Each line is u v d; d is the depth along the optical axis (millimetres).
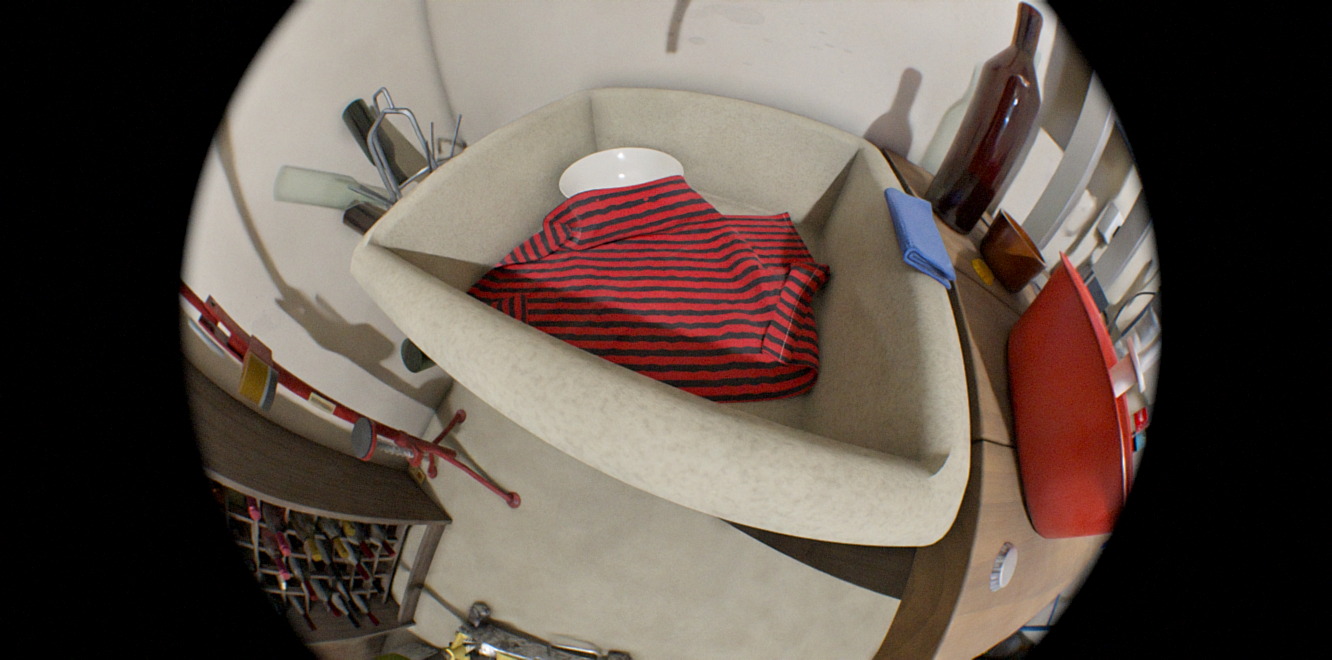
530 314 344
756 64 311
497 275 375
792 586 579
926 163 297
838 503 78
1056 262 186
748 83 344
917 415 111
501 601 498
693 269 389
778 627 487
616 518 730
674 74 370
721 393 294
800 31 236
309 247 270
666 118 402
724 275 386
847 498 78
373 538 336
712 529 716
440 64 389
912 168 284
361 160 340
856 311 243
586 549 663
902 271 169
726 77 348
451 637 325
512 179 337
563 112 363
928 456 91
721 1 234
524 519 696
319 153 204
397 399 667
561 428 99
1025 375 76
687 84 380
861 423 168
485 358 108
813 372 300
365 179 379
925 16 107
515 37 337
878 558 133
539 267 391
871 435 149
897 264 179
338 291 396
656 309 353
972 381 107
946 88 179
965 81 146
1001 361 107
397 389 666
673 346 325
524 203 382
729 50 305
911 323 144
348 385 458
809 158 366
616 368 120
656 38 318
